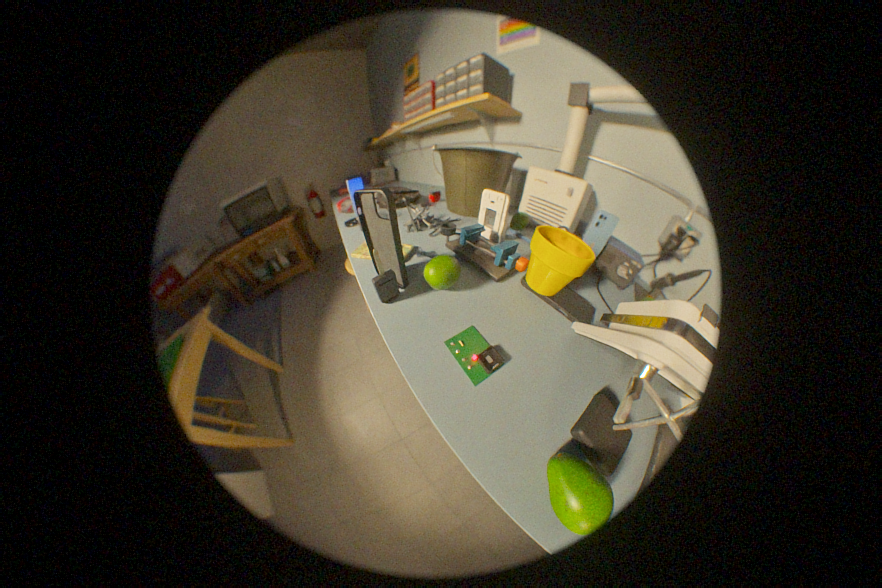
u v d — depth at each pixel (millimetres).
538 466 87
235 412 511
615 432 74
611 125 167
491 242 352
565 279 185
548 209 394
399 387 869
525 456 98
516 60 202
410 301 248
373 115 1226
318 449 542
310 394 774
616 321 115
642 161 155
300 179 1336
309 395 768
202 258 700
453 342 195
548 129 341
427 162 1020
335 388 830
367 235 233
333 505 323
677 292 184
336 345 1054
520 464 93
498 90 304
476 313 229
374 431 673
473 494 428
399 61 499
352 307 1320
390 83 723
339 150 1392
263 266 1282
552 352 177
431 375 168
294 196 1416
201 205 576
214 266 775
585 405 120
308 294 1445
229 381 658
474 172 385
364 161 1678
